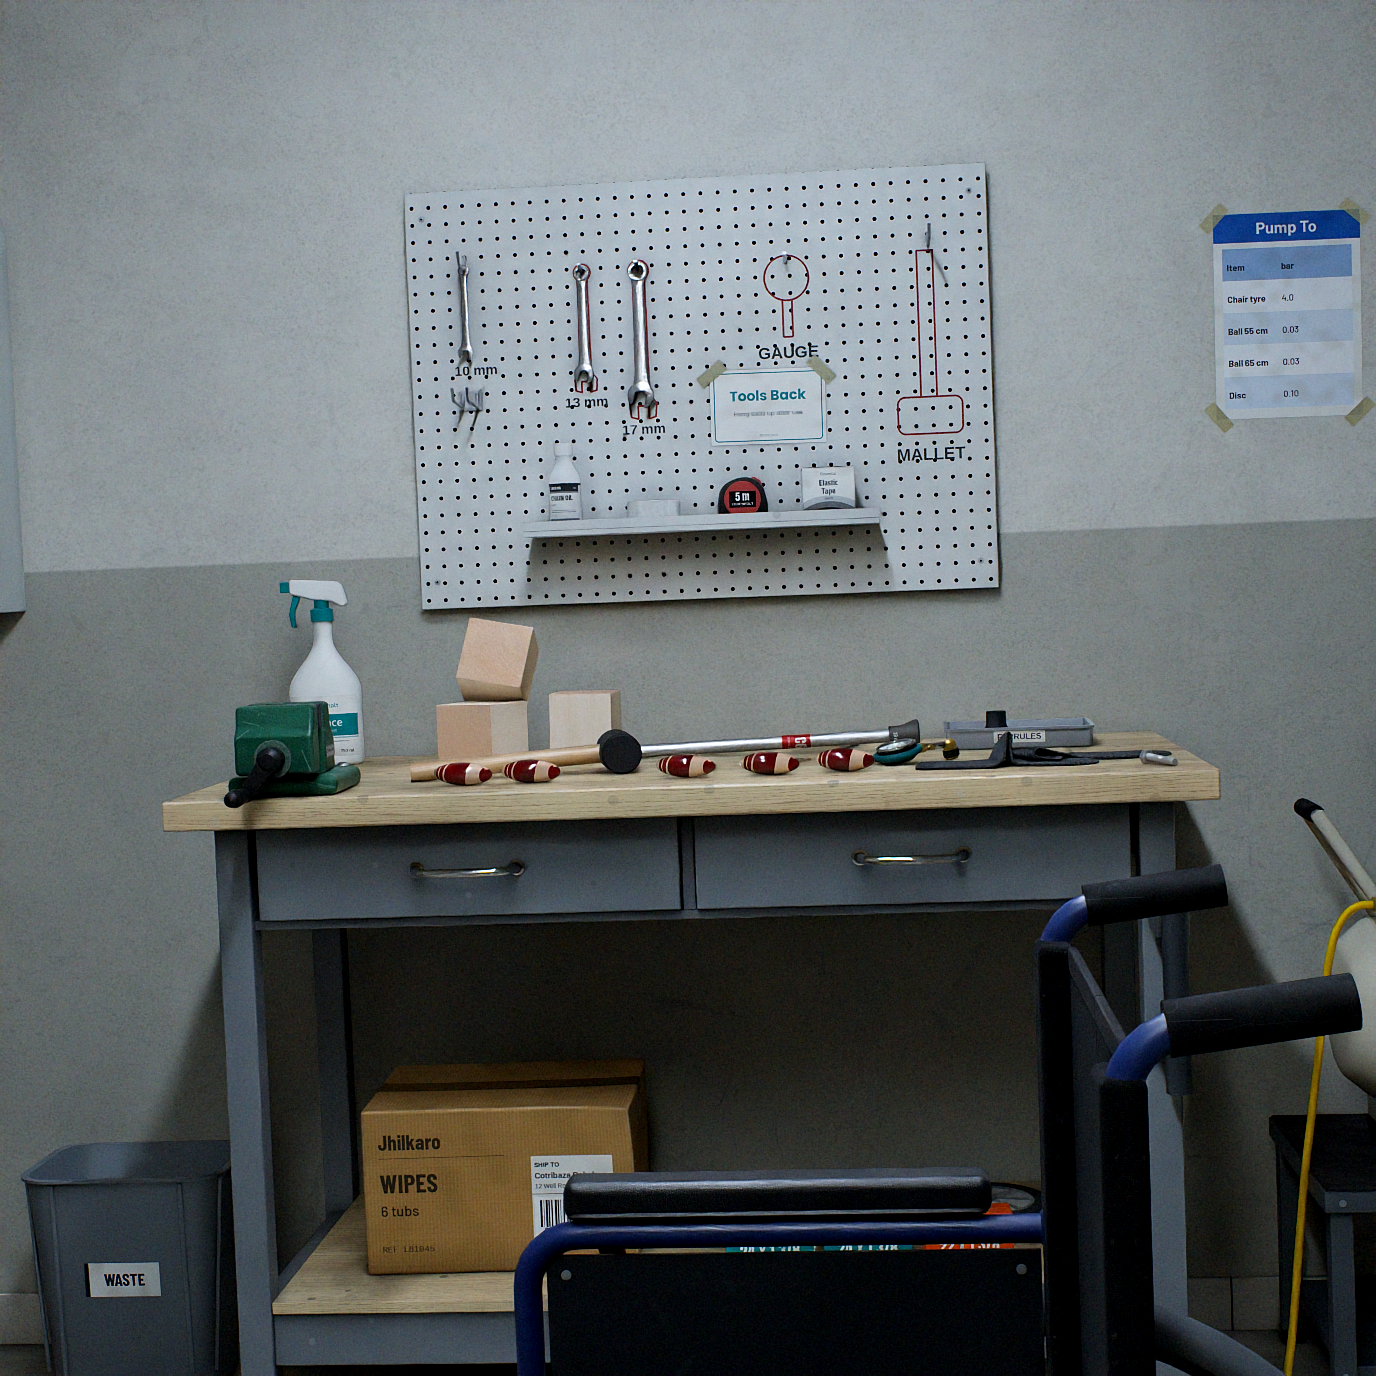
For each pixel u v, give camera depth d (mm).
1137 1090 1199
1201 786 2692
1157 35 3266
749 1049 3391
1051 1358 1634
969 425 3295
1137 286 3287
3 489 3373
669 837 2804
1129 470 3302
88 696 3446
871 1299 1673
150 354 3410
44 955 3472
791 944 3378
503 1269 2966
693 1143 3406
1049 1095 1621
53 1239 3211
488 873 2781
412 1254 2971
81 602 3439
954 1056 3367
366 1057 3440
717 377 3319
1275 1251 3343
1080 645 3320
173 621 3429
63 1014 3475
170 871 3449
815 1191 1665
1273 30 3253
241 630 3421
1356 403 3269
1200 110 3267
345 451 3394
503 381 3347
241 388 3402
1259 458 3286
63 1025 3476
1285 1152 3171
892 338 3298
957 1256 1666
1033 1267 1662
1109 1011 1378
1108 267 3289
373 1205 2970
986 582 3305
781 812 2735
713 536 3334
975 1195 1655
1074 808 2761
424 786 2870
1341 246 3259
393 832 2831
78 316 3416
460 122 3354
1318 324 3268
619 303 3327
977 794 2714
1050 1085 1620
